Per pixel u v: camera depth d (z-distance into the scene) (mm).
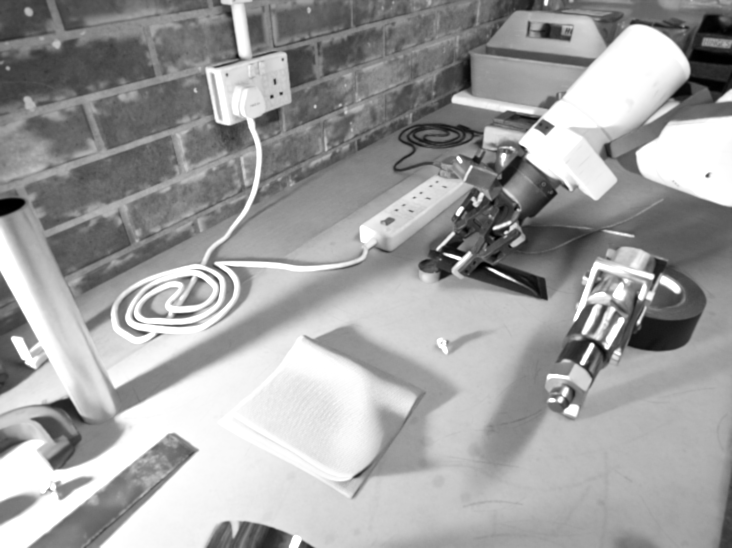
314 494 467
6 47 563
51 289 443
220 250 816
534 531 435
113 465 495
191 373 594
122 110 688
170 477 483
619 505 453
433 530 438
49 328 457
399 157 1119
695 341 624
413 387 557
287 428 521
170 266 780
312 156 1041
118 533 440
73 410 552
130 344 637
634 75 585
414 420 533
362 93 1103
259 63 802
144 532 440
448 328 652
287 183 1010
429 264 739
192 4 720
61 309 456
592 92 603
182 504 461
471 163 624
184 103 761
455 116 1342
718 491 463
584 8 1679
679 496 459
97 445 514
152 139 742
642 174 653
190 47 740
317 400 551
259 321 669
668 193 954
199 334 650
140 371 598
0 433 500
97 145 681
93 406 522
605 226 857
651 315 588
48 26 586
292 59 907
